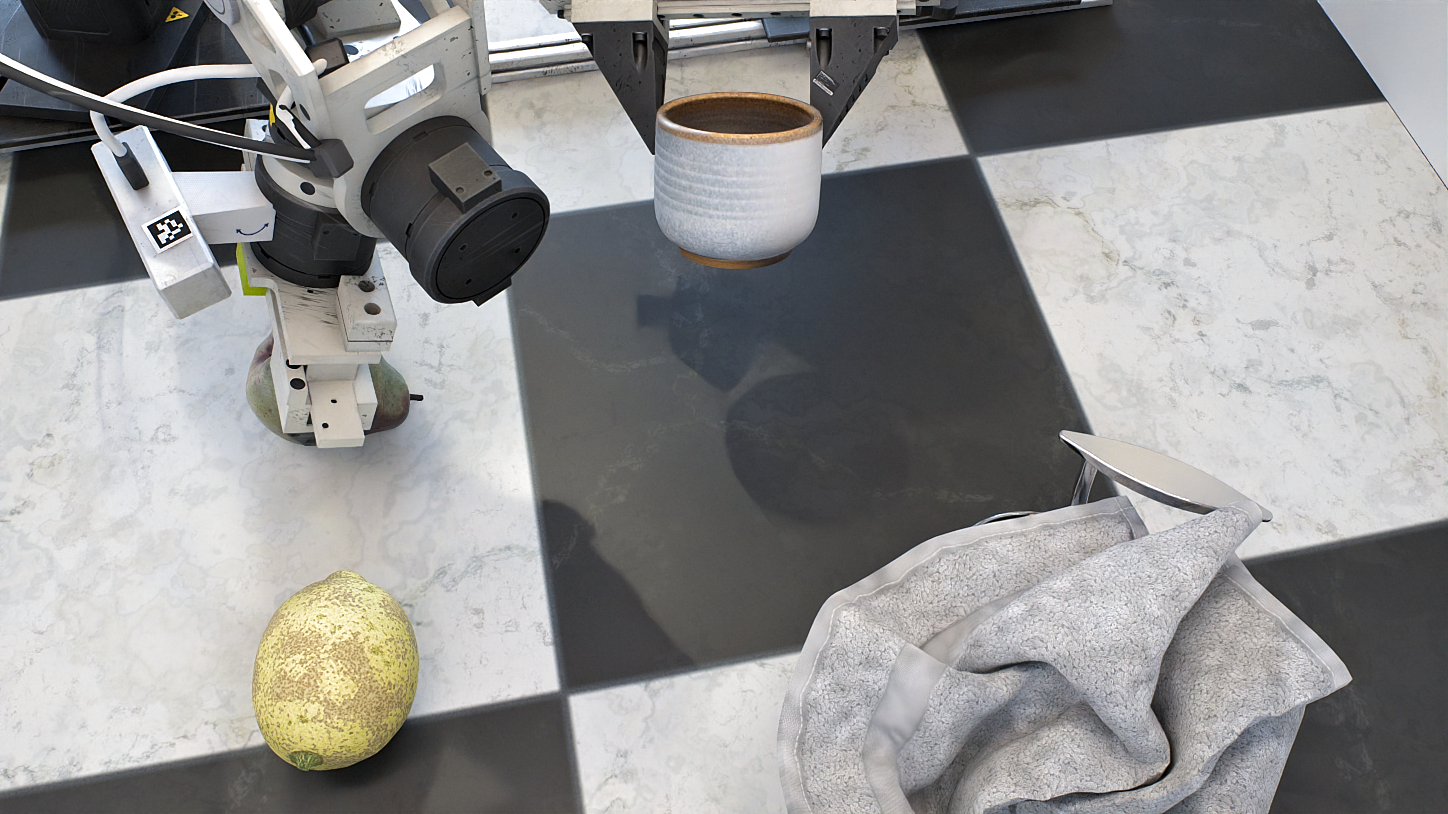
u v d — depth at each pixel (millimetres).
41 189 788
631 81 619
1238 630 498
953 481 678
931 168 804
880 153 811
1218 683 479
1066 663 471
